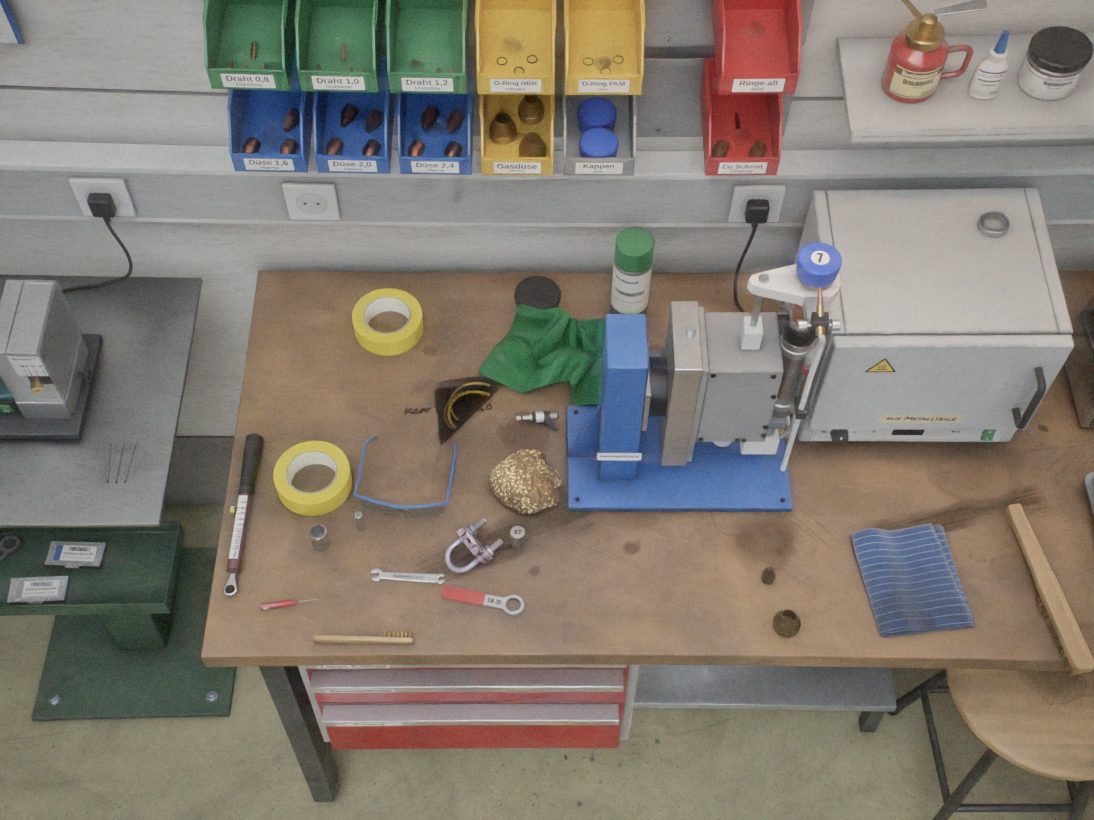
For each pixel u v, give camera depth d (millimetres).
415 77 1888
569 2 1982
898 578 2149
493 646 2096
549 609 2130
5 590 2512
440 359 2387
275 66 1931
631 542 2195
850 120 1983
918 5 2029
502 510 2225
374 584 2150
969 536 2210
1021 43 2065
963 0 2024
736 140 2085
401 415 2322
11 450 2218
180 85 2150
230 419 2944
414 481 2252
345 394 2344
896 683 3032
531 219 2325
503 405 2336
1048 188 2278
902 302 2059
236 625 2111
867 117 1986
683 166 2245
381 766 2916
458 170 2040
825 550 2192
